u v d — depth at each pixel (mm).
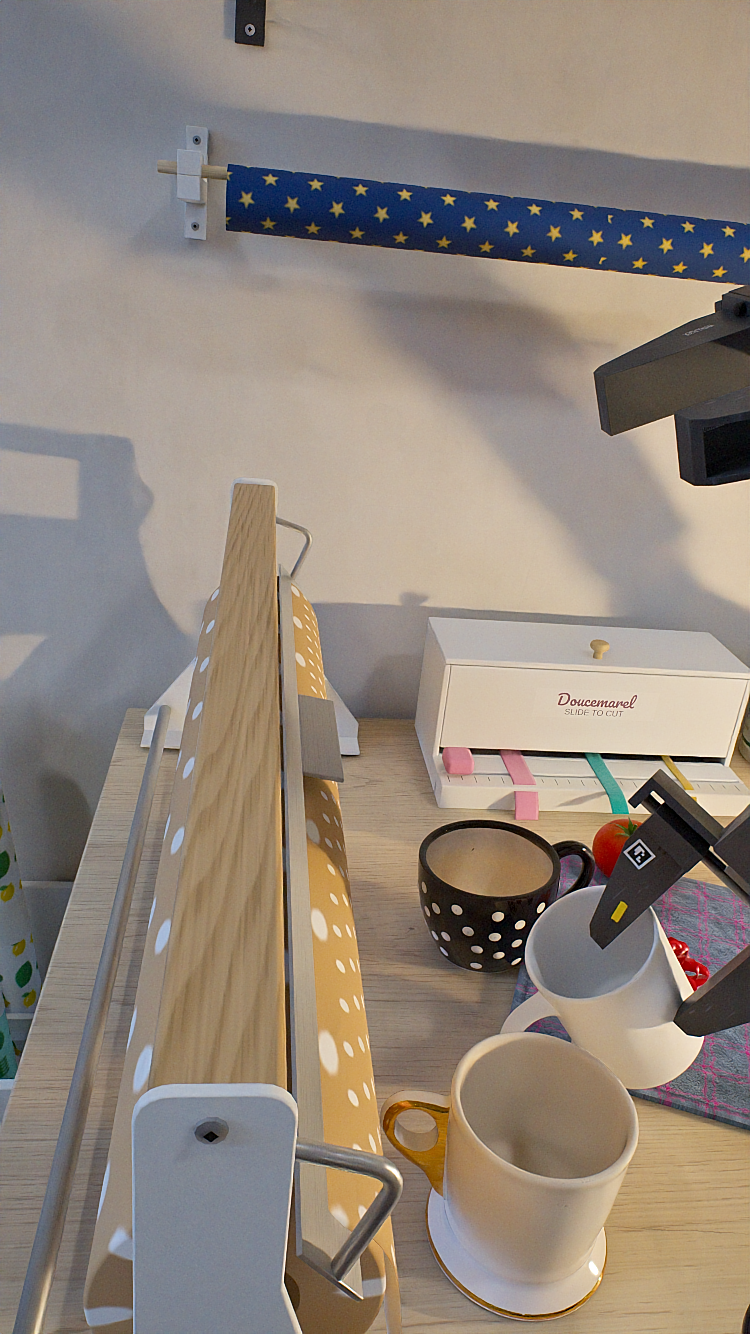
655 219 775
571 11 787
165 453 901
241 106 791
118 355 861
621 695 897
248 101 790
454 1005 638
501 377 903
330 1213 304
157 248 829
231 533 694
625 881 538
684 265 788
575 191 843
